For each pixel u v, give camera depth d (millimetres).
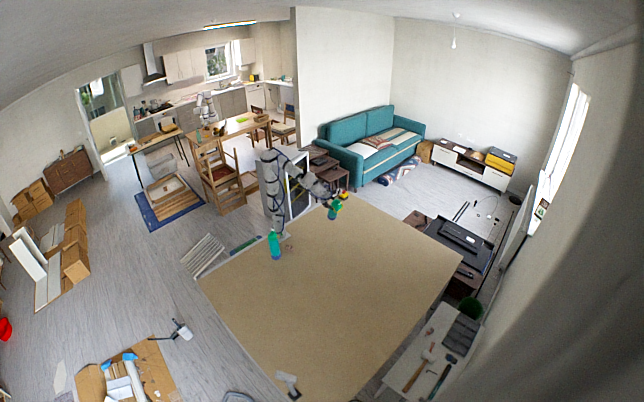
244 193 3580
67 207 3266
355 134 4290
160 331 2129
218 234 3247
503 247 2974
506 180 3629
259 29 5806
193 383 1772
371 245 2038
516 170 3762
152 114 4995
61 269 2552
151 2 1005
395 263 1889
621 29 379
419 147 4630
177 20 2189
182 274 2716
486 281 2583
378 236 2116
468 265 2250
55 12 423
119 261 2799
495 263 2776
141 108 4920
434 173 4418
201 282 1743
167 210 3574
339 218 2296
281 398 1749
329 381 1234
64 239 2642
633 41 329
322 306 1620
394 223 2237
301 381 1234
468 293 2150
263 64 6432
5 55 405
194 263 2796
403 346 2094
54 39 739
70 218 3025
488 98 3592
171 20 2051
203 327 2222
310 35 3057
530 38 2217
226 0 1624
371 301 1642
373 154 3983
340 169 3615
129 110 4946
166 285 2578
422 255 1941
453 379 1345
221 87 6424
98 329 2001
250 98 6745
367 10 3185
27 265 2093
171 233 3249
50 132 3556
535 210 2095
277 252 1885
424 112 4632
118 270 2681
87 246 2965
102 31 1245
